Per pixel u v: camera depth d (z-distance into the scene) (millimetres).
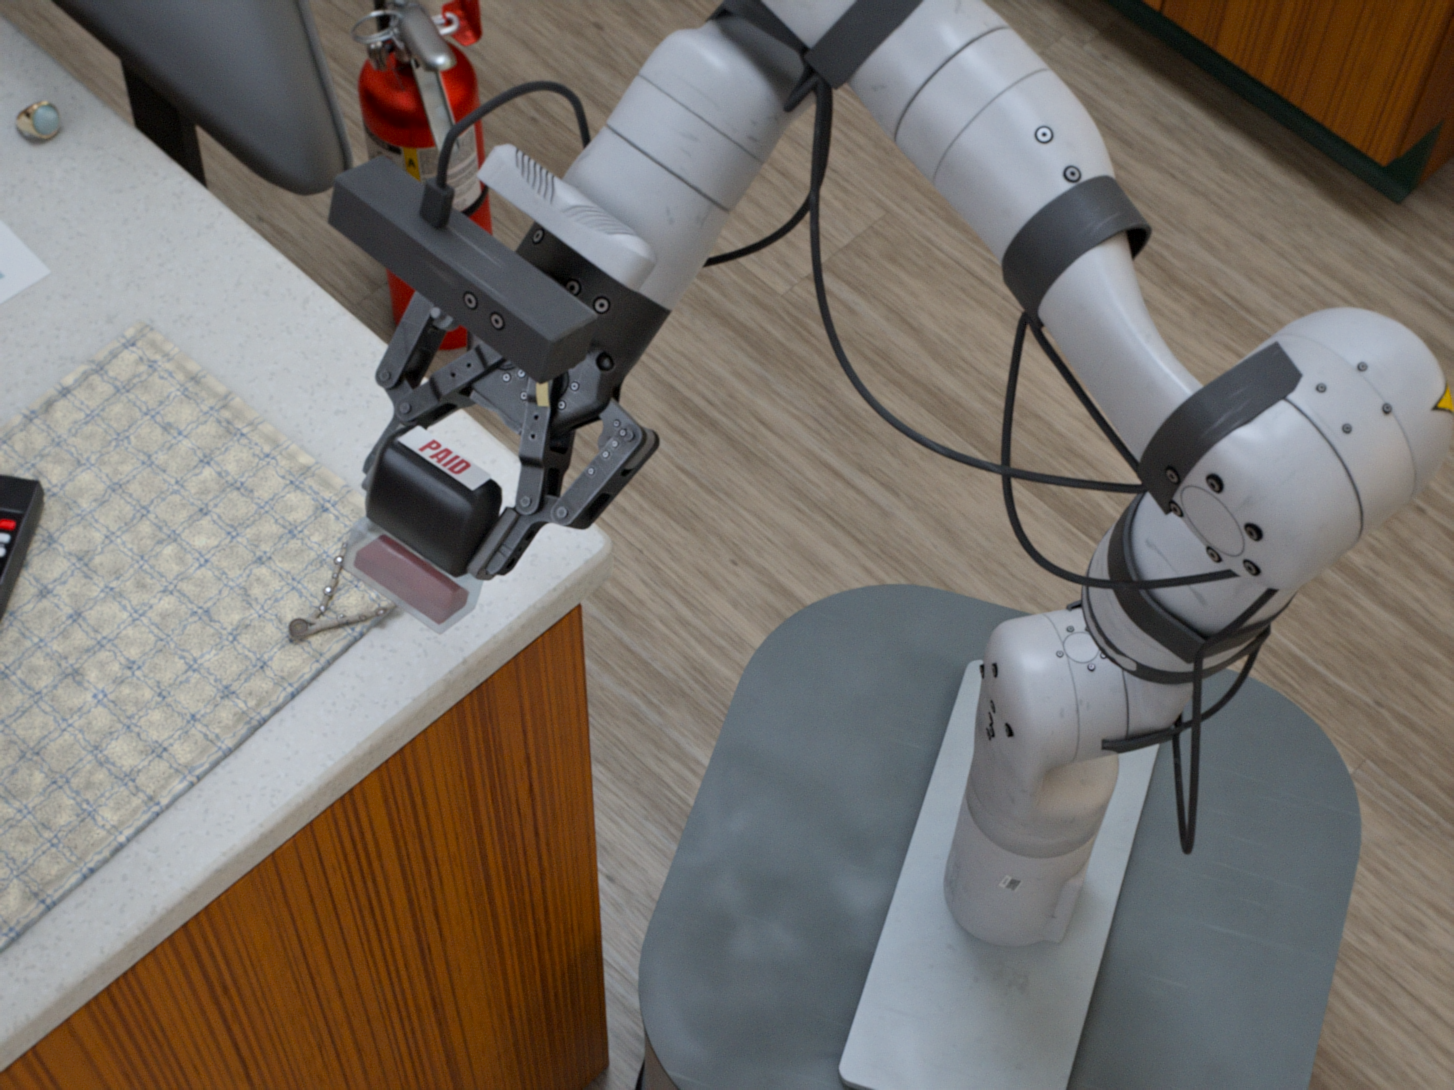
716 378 2260
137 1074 1289
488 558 1112
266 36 1398
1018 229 1011
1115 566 1177
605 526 2180
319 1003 1408
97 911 1184
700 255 1082
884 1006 1632
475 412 2236
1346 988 1981
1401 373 973
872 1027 1625
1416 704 2108
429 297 991
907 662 1771
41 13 2460
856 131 2406
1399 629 2144
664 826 2039
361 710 1239
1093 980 1644
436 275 982
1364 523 986
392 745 1250
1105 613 1210
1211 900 1685
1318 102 2270
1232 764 1736
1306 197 2376
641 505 2191
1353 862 1701
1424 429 978
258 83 1447
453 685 1255
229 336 1350
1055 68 2450
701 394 2251
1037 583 2160
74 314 1355
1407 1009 1973
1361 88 2218
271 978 1334
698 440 2226
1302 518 967
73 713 1231
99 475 1300
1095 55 2459
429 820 1349
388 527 1121
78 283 1365
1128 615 1183
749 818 1708
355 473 1308
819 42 1026
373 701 1242
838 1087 1615
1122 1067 1625
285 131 1480
